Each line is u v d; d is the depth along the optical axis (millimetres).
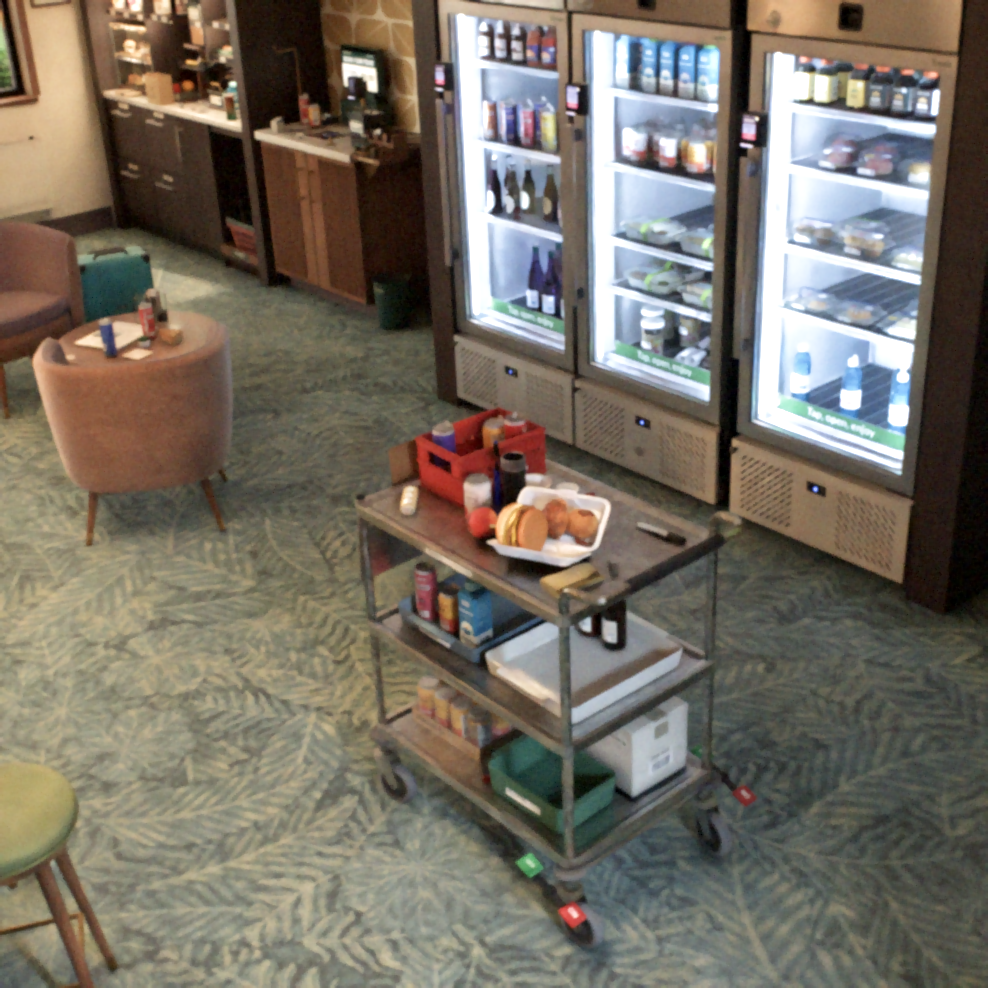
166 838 3776
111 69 8905
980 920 3376
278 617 4780
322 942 3405
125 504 5614
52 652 4642
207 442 5178
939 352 4281
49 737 4214
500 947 3365
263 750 4109
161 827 3817
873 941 3330
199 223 8536
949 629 4531
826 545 4896
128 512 5548
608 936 3382
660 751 3460
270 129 7650
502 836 3724
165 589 4986
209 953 3389
